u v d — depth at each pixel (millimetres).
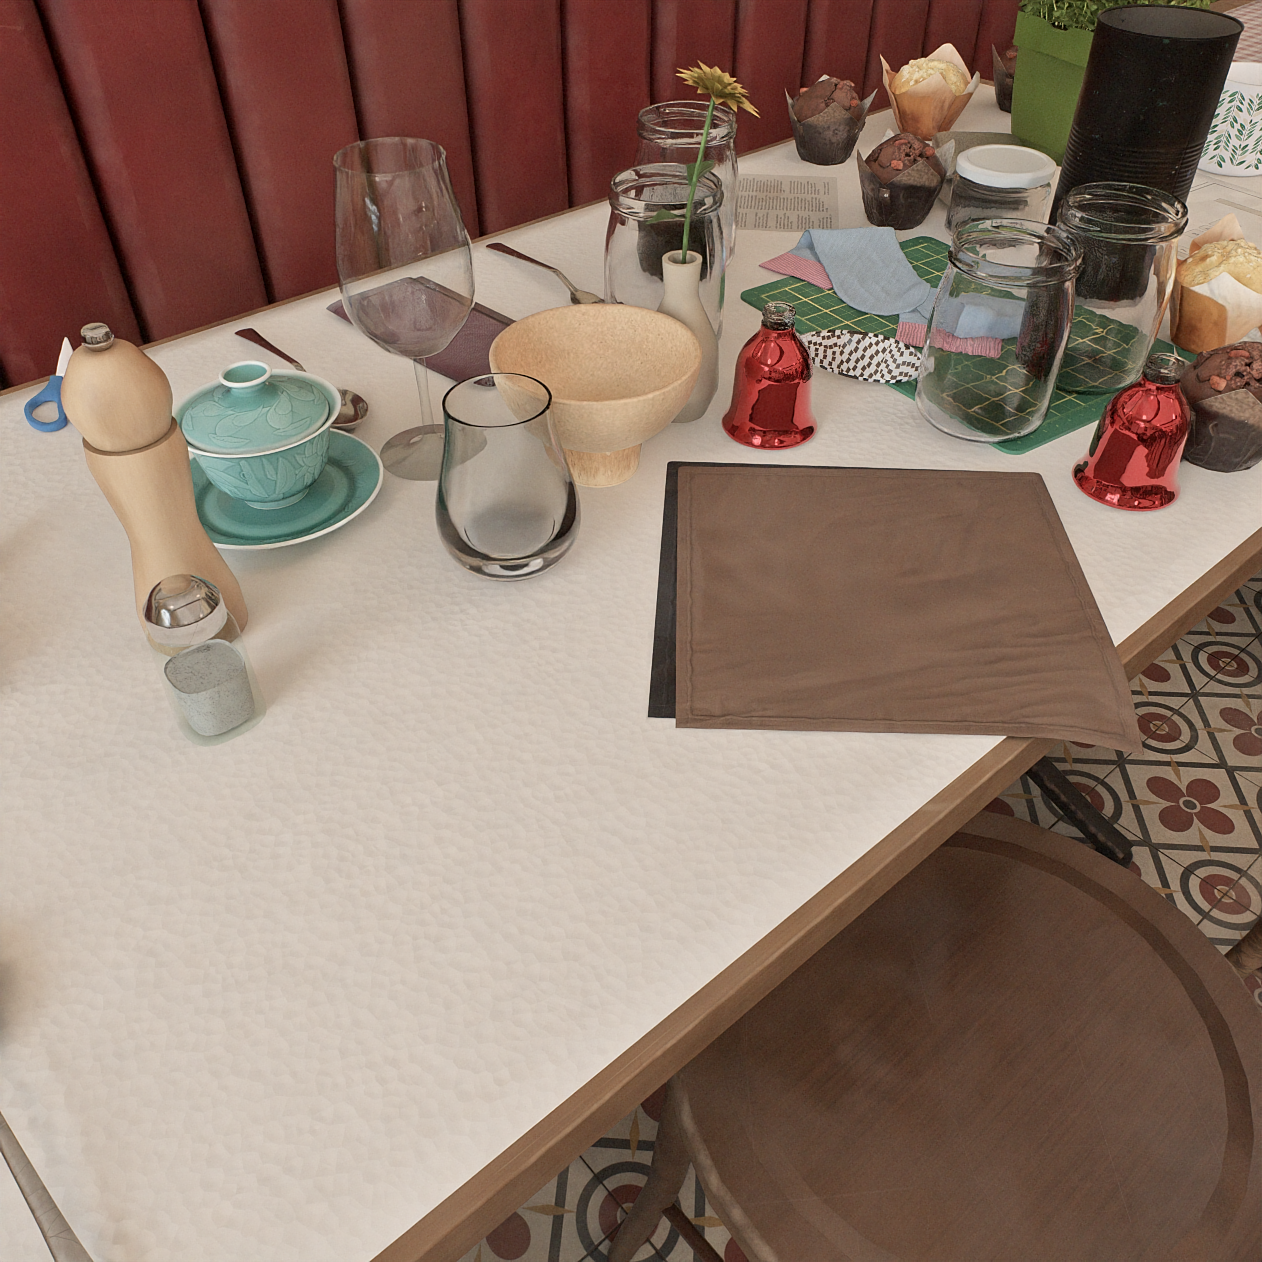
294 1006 439
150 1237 375
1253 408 671
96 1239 375
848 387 807
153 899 477
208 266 1228
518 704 565
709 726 550
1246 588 1807
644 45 1472
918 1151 679
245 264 1254
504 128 1393
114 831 505
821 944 486
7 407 793
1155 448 663
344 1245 373
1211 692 1627
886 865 491
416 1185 387
